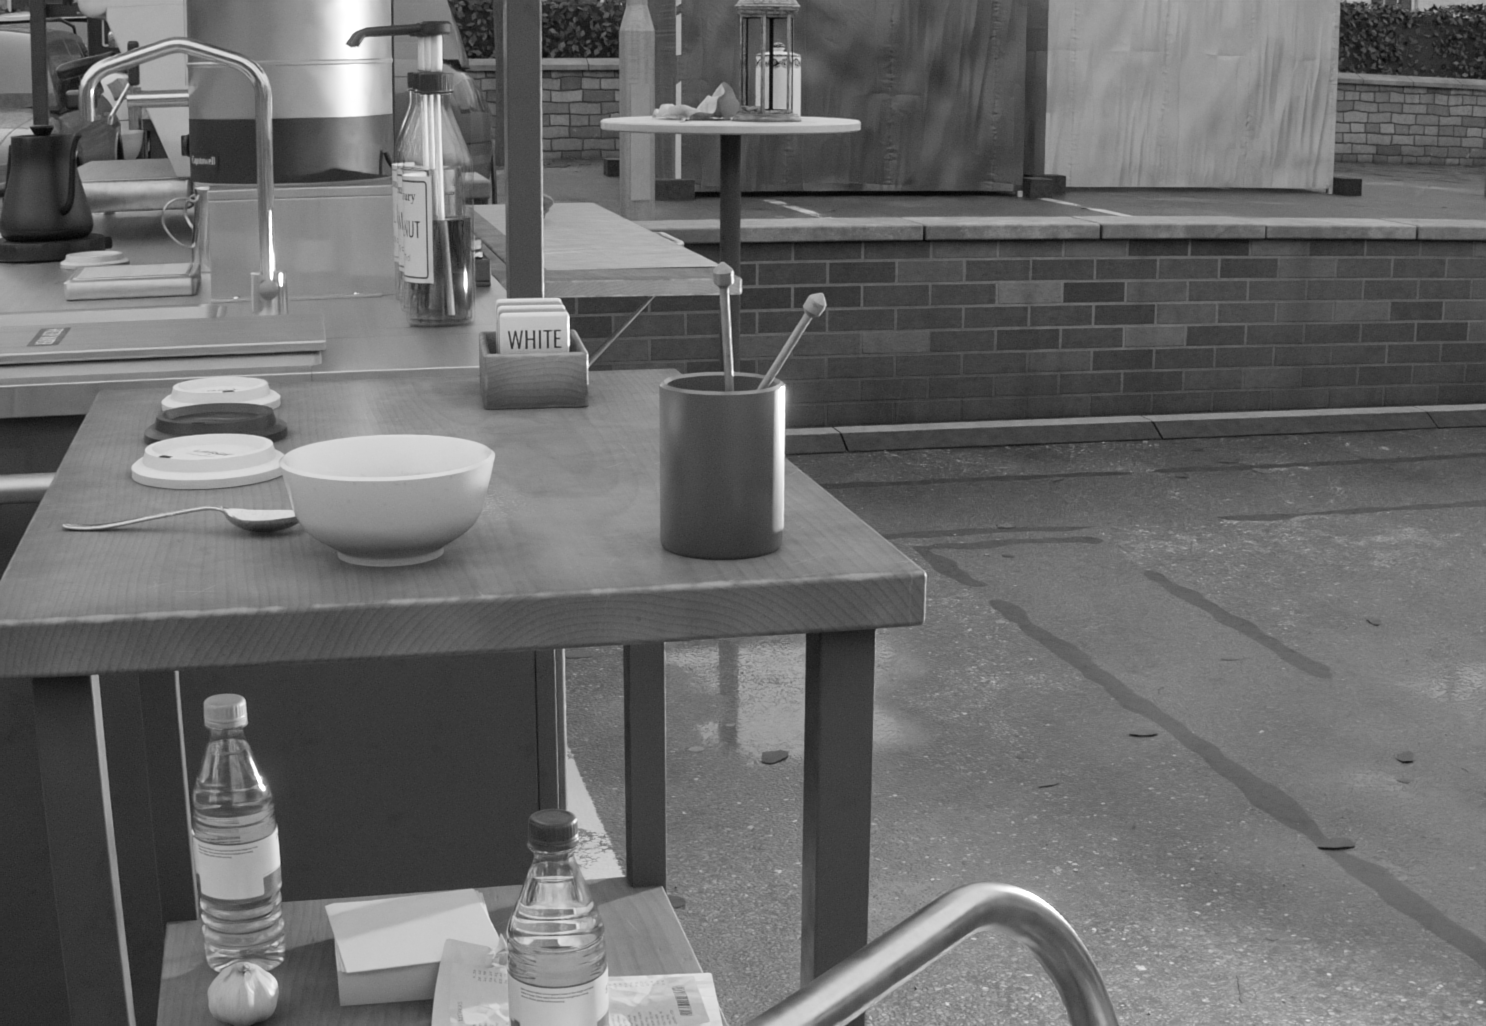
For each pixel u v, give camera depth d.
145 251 2.806
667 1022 1.385
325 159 2.241
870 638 0.993
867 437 5.996
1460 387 6.680
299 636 0.903
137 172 3.112
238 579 0.942
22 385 1.674
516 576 0.953
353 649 0.911
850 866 1.021
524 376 1.386
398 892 1.888
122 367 1.731
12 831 1.783
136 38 2.905
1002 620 4.201
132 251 2.809
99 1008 0.942
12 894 1.796
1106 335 6.313
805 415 6.135
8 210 2.682
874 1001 0.728
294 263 2.240
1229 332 6.415
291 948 1.491
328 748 1.838
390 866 1.880
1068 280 6.237
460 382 1.501
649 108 9.081
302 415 1.366
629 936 1.526
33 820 1.785
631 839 1.608
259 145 2.040
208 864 1.418
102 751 0.928
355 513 0.939
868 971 0.727
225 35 2.198
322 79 2.219
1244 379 6.468
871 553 1.001
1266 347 6.461
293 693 1.817
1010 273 6.185
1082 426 6.171
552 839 1.198
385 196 2.247
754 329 6.032
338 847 1.863
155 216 3.420
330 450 1.018
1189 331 6.380
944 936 0.767
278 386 1.484
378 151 2.300
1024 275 6.198
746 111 4.925
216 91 2.221
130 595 0.912
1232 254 6.353
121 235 3.066
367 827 1.865
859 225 6.010
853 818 1.015
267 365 1.762
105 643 0.882
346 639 0.909
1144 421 6.233
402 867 1.883
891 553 1.001
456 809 1.882
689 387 1.018
